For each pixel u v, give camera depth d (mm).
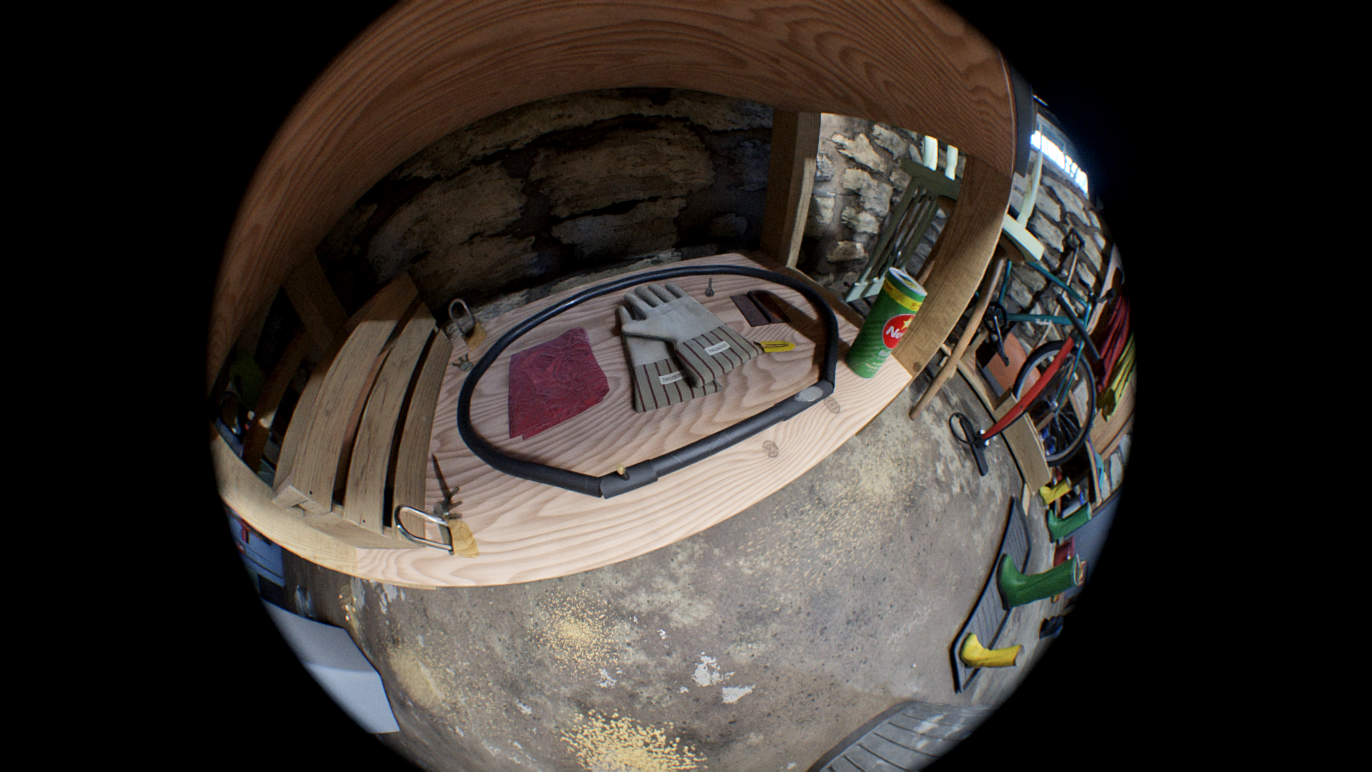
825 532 383
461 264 396
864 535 357
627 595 335
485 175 287
